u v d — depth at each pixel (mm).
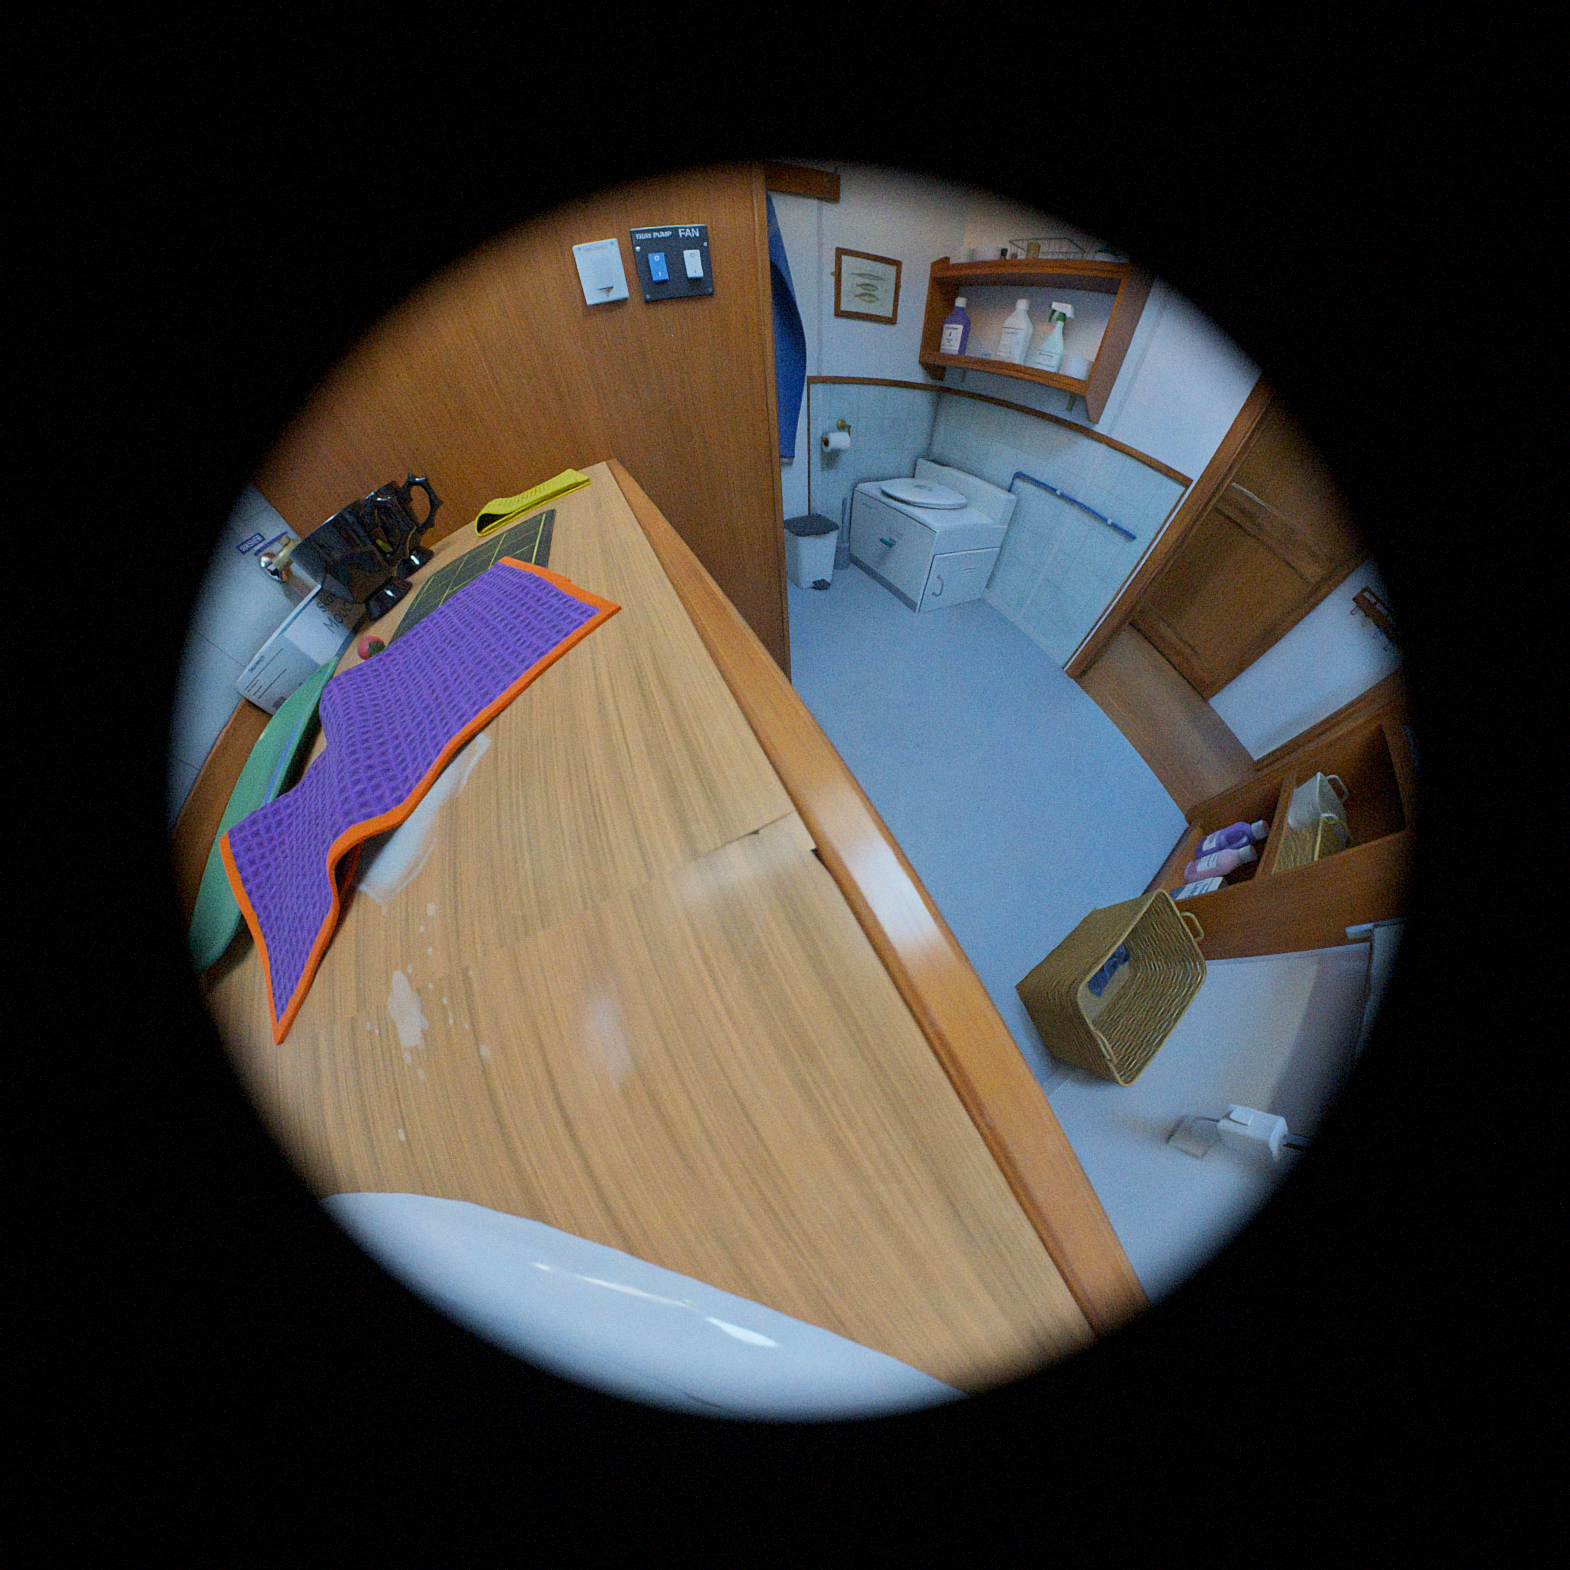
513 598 153
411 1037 60
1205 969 473
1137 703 1192
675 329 250
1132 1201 205
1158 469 511
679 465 443
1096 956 574
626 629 136
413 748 110
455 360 153
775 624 878
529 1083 60
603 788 99
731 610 136
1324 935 232
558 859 89
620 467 325
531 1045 65
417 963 72
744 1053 67
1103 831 929
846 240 381
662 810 95
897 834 967
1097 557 876
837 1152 55
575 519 229
